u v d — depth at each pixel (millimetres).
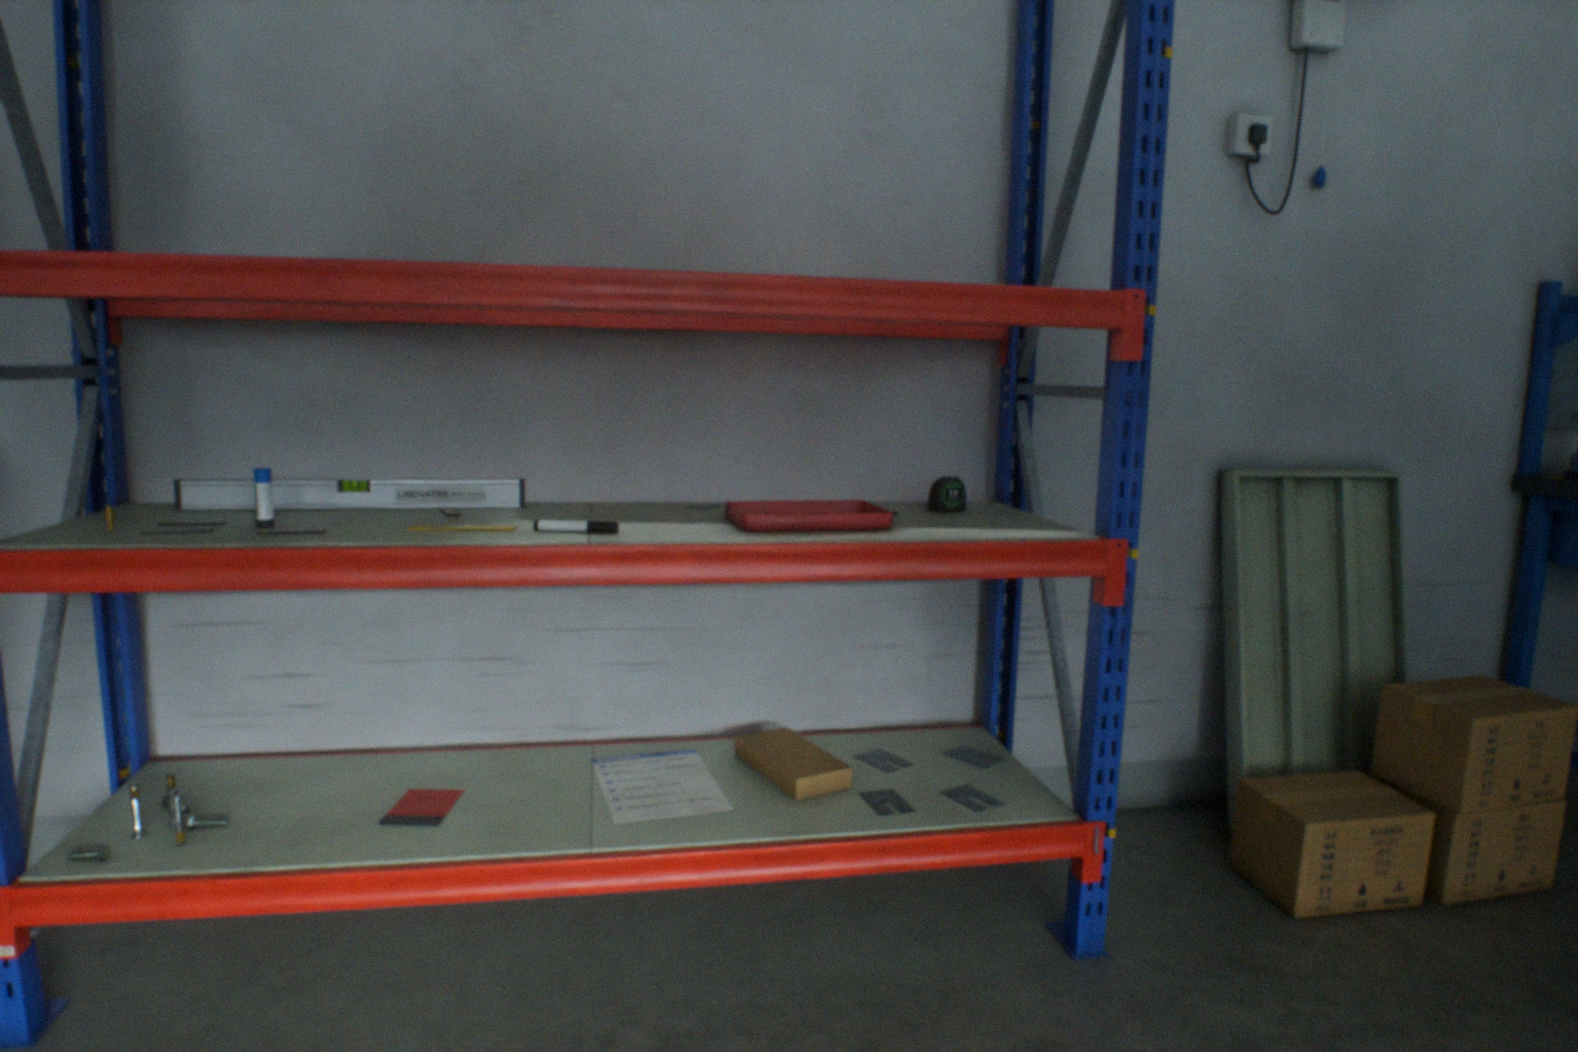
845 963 1721
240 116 1792
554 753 1962
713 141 1960
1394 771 2037
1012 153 2002
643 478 2036
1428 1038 1527
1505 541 2475
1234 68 2143
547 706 2070
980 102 2049
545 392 1973
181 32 1752
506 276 1391
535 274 1398
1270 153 2190
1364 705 2284
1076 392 1776
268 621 1938
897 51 2001
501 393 1957
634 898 1920
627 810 1712
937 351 2113
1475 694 2008
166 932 1741
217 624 1920
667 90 1929
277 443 1891
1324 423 2320
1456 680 2106
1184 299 2203
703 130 1953
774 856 1604
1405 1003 1618
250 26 1772
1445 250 2313
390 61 1827
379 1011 1550
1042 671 2276
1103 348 2184
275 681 1958
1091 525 2244
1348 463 2349
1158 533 2279
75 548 1359
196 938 1727
